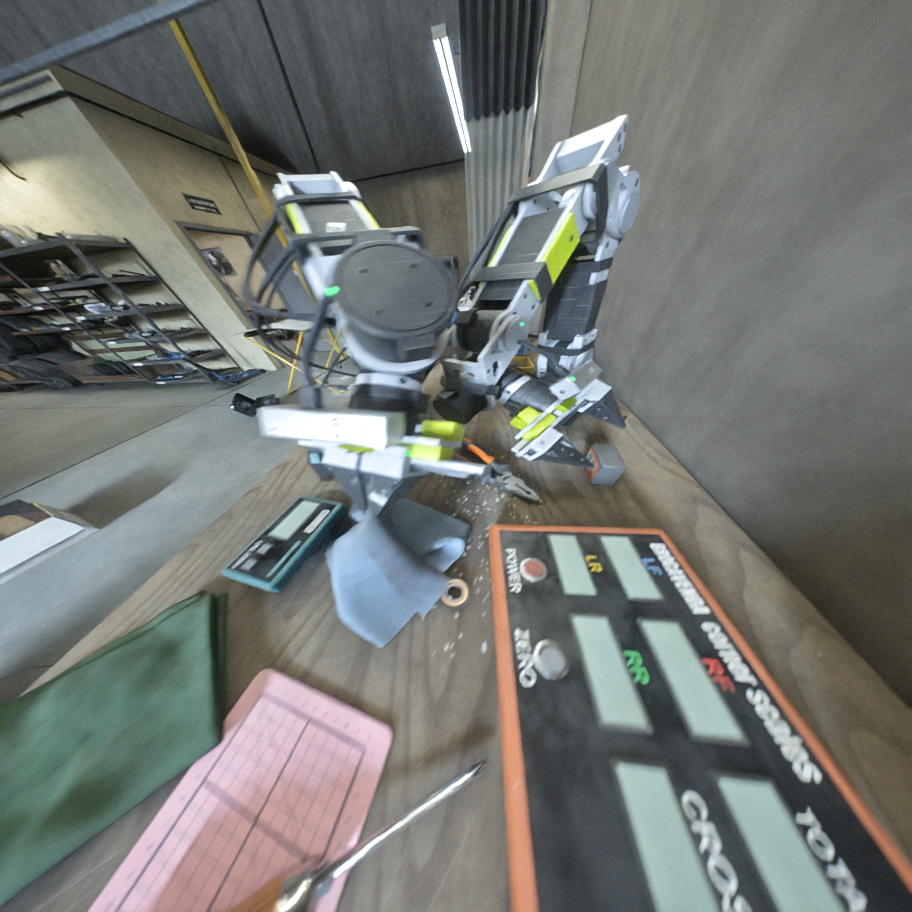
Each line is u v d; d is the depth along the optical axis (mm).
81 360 4028
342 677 210
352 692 202
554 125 1058
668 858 115
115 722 191
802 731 142
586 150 238
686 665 168
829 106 230
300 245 151
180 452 2051
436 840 146
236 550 326
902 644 182
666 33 461
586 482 366
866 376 203
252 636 242
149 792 164
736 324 313
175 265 2872
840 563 215
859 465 205
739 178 314
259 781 168
